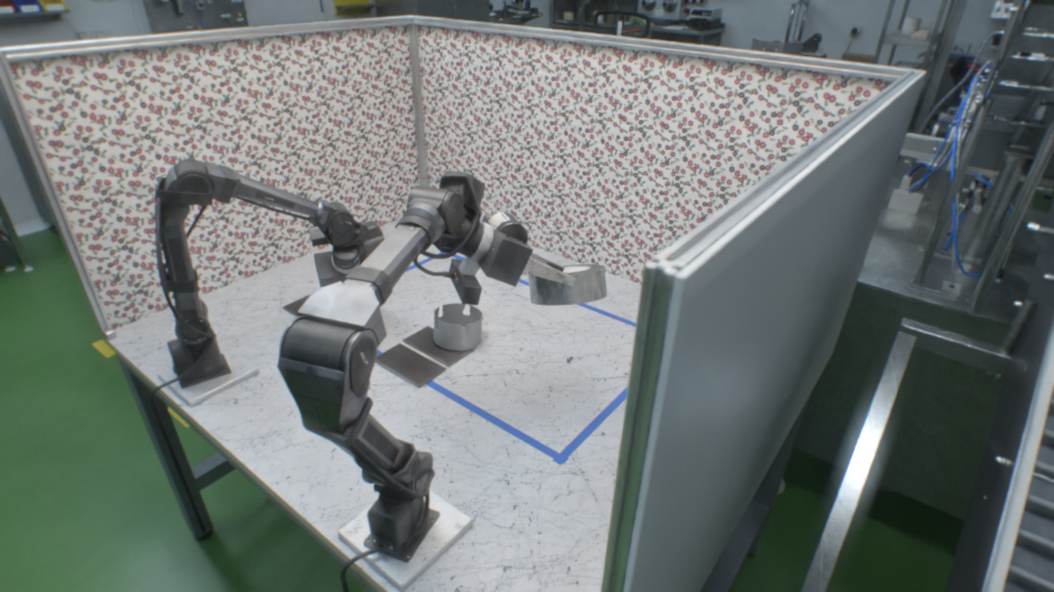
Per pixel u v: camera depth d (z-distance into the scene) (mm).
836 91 1132
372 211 1852
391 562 832
